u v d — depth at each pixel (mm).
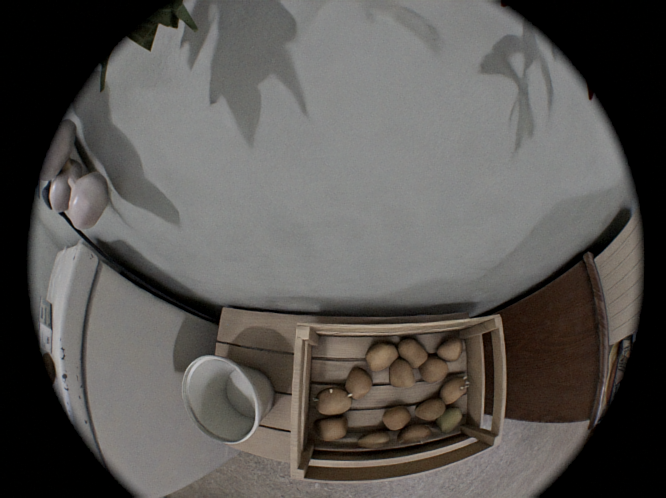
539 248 178
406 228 176
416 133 92
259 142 101
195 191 133
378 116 86
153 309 268
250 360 398
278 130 95
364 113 85
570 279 179
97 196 55
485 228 162
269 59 54
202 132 87
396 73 61
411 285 303
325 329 321
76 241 177
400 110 81
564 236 140
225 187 133
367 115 86
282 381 377
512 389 287
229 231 187
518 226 149
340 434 278
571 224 116
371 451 275
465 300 388
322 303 407
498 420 185
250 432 206
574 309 157
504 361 239
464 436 246
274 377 381
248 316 451
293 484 465
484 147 88
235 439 205
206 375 297
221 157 108
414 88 67
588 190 61
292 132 97
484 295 360
